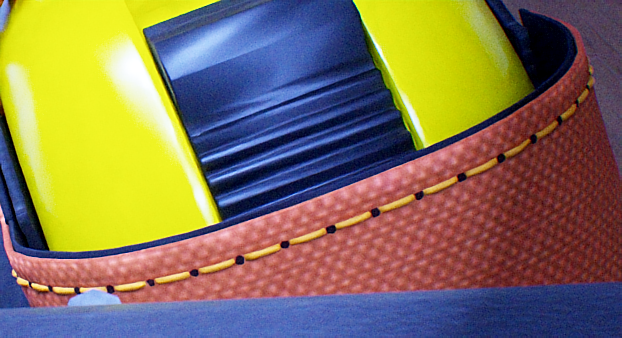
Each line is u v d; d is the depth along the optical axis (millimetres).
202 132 127
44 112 136
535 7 273
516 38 139
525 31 138
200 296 117
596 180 124
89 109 131
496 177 117
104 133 129
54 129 134
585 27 268
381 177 115
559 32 137
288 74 127
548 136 120
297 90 127
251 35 127
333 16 126
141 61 131
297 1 128
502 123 117
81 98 133
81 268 120
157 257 117
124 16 136
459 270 118
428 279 117
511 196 118
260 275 116
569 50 128
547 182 120
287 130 125
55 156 133
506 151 117
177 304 51
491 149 117
